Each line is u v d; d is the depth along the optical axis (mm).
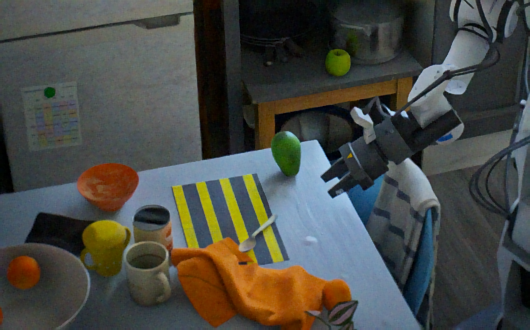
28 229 2119
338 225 2136
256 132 3192
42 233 2105
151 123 2970
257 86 3125
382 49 3206
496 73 3311
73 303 1875
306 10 3420
